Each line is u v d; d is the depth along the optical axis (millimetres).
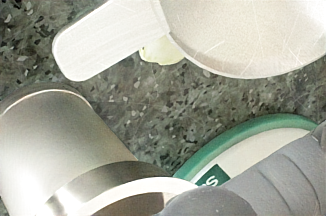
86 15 250
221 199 115
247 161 400
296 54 318
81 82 348
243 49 310
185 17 290
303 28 322
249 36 313
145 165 286
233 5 312
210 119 405
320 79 433
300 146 125
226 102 404
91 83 351
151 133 388
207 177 404
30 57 327
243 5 314
